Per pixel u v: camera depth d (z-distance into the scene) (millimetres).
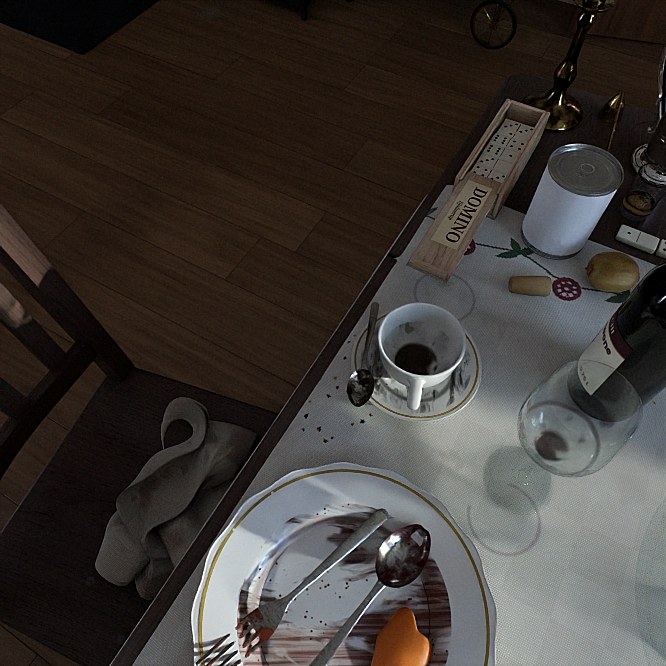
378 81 2108
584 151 615
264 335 1503
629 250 679
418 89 2081
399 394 565
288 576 476
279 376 1436
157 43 2244
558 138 790
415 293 639
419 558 474
